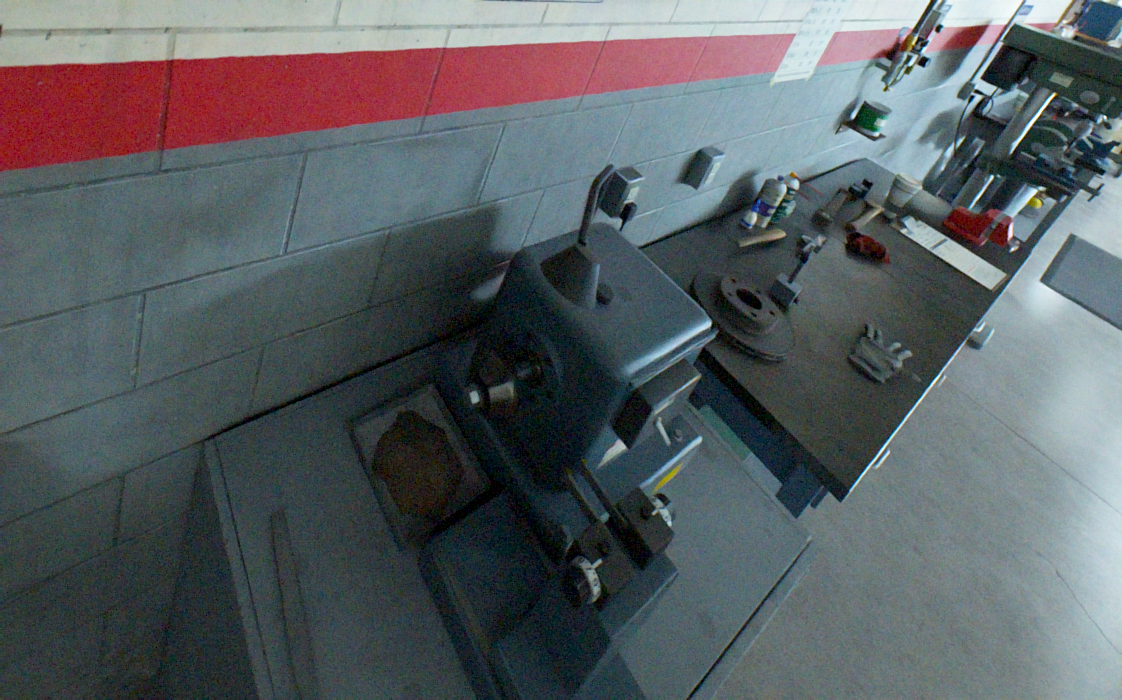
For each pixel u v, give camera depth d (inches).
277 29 28.21
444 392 44.30
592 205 33.24
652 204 63.56
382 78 33.41
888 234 83.68
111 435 34.05
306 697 28.39
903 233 84.83
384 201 38.33
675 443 42.76
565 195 51.71
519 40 38.69
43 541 34.81
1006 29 128.74
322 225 36.07
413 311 46.28
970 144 157.94
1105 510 90.19
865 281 71.39
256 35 27.72
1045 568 78.95
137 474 36.79
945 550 77.65
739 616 36.72
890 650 65.31
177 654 42.95
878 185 98.30
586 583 27.17
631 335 35.60
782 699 58.87
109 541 38.17
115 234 28.27
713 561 39.27
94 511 36.11
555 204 51.42
